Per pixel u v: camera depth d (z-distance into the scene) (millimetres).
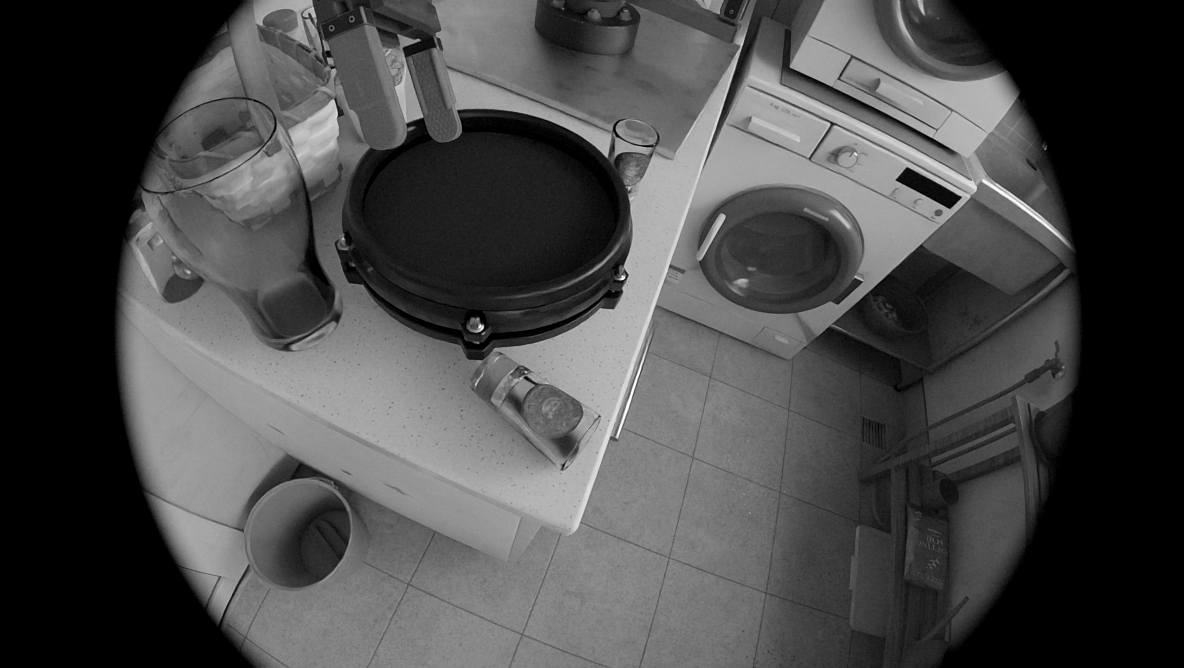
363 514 1007
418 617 913
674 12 600
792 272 1438
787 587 1114
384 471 408
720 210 1122
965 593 962
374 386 298
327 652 826
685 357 1467
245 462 753
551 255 327
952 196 881
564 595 1006
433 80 331
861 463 1379
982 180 896
